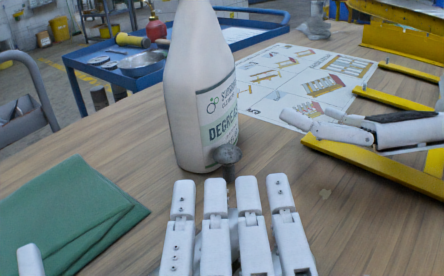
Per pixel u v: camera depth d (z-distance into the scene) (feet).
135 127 1.414
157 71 2.319
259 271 0.395
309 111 1.422
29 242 0.796
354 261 0.708
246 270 0.399
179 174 1.085
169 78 0.877
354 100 1.505
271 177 0.575
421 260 0.666
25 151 1.310
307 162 1.088
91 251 0.784
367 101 1.488
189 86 0.861
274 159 1.120
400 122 0.696
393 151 0.704
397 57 2.167
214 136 0.991
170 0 12.034
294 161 1.100
